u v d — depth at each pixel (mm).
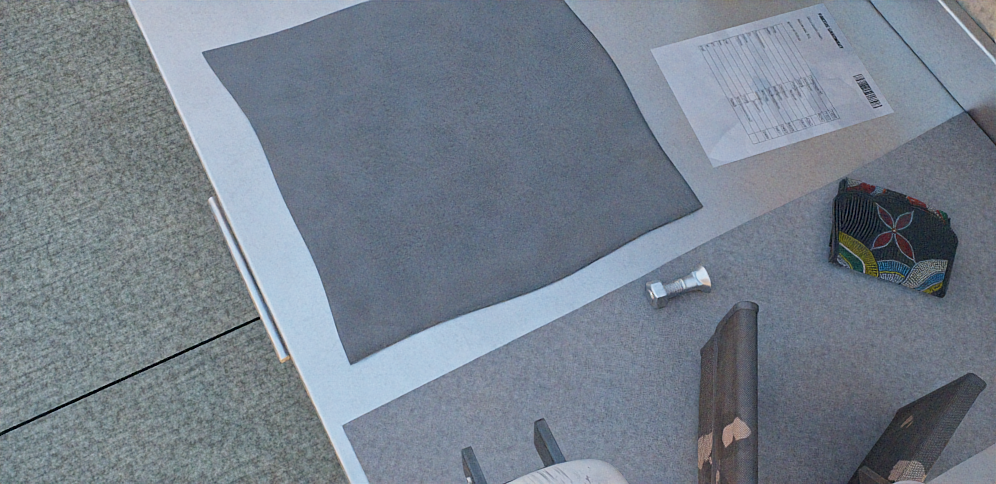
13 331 1544
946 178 744
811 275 695
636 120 745
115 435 1481
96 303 1577
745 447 529
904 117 772
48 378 1514
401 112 732
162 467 1465
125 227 1645
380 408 624
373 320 651
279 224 683
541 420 350
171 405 1510
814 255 703
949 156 754
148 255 1624
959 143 760
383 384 635
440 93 743
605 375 647
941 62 780
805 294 687
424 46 762
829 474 627
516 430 624
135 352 1545
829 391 654
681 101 761
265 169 702
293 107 726
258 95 728
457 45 766
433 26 772
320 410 623
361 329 648
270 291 658
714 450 575
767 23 806
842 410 648
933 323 685
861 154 752
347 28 764
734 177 732
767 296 684
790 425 641
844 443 638
